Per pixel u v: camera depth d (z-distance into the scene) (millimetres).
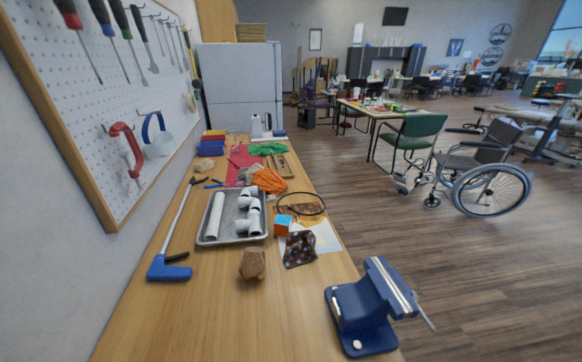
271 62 1749
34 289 382
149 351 485
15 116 377
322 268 672
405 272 1682
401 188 2423
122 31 616
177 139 1097
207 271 667
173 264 691
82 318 474
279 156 1408
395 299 454
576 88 7593
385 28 9697
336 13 9118
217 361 468
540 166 3266
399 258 1799
